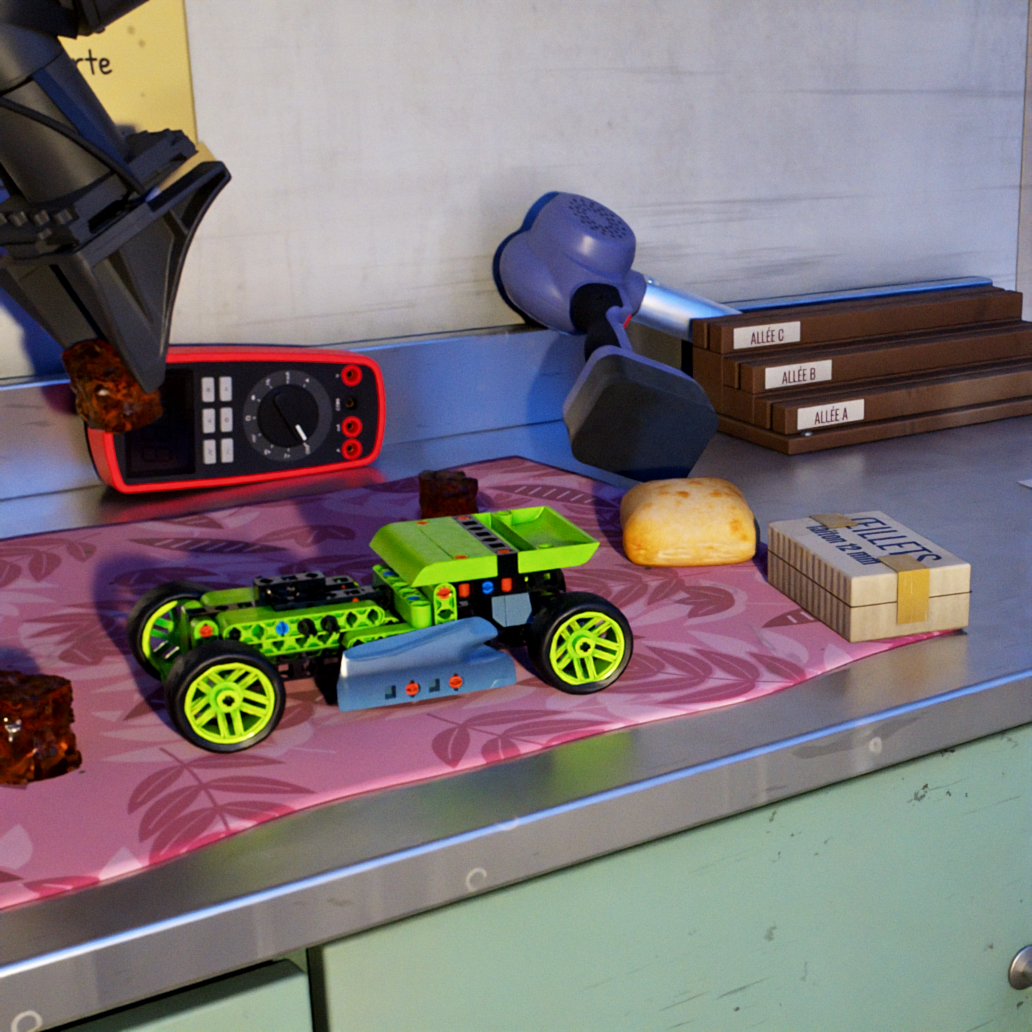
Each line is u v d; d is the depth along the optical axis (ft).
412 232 4.451
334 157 4.279
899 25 5.223
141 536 3.707
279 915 2.425
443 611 3.111
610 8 4.630
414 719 2.928
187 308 4.155
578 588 3.538
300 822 2.590
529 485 4.159
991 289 5.276
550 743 2.862
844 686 3.143
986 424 4.881
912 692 3.132
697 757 2.850
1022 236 5.746
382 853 2.516
